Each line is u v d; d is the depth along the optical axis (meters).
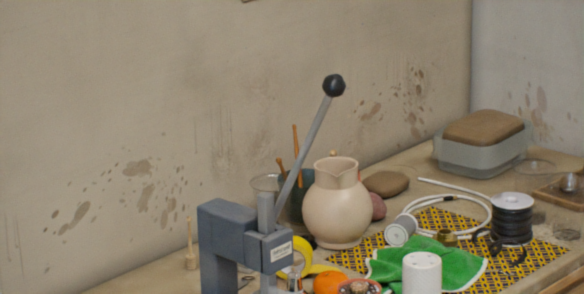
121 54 2.718
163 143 2.853
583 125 3.399
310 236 2.982
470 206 3.108
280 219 3.068
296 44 3.079
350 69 3.232
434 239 2.904
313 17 3.099
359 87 3.271
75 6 2.609
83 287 2.782
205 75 2.897
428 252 2.612
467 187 3.208
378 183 3.162
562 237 2.946
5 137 2.559
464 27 3.520
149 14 2.747
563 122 3.436
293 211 3.019
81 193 2.723
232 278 2.555
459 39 3.516
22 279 2.663
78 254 2.753
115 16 2.685
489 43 3.521
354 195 2.875
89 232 2.761
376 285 2.620
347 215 2.863
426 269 2.556
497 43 3.505
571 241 2.927
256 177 3.081
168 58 2.811
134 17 2.721
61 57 2.612
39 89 2.592
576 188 3.101
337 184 2.856
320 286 2.687
